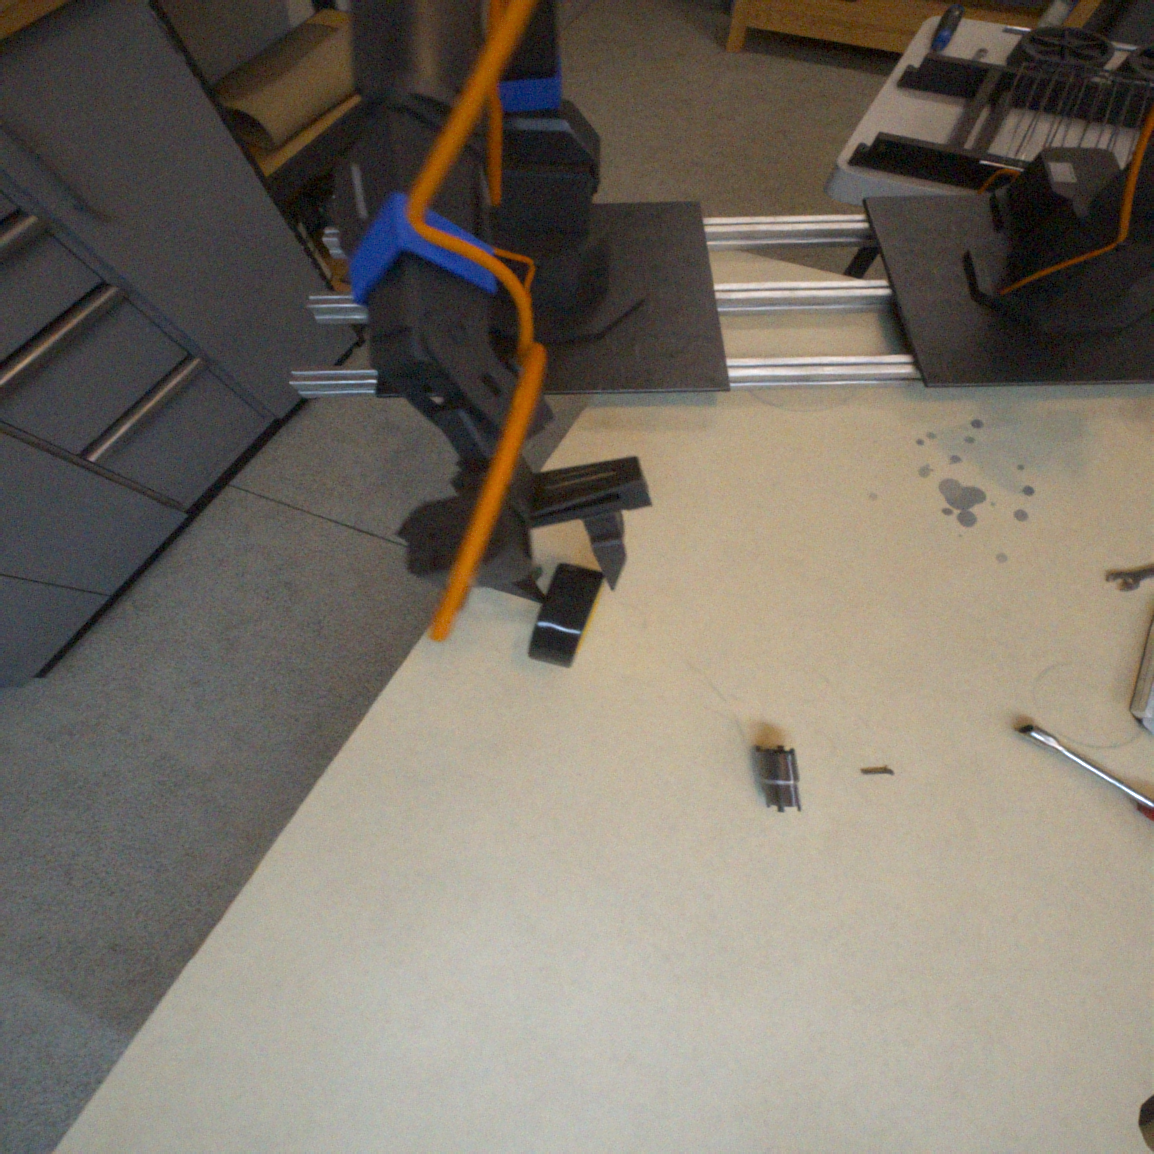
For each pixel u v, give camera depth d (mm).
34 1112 928
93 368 941
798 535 489
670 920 378
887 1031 352
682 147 1894
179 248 945
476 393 215
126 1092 347
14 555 966
